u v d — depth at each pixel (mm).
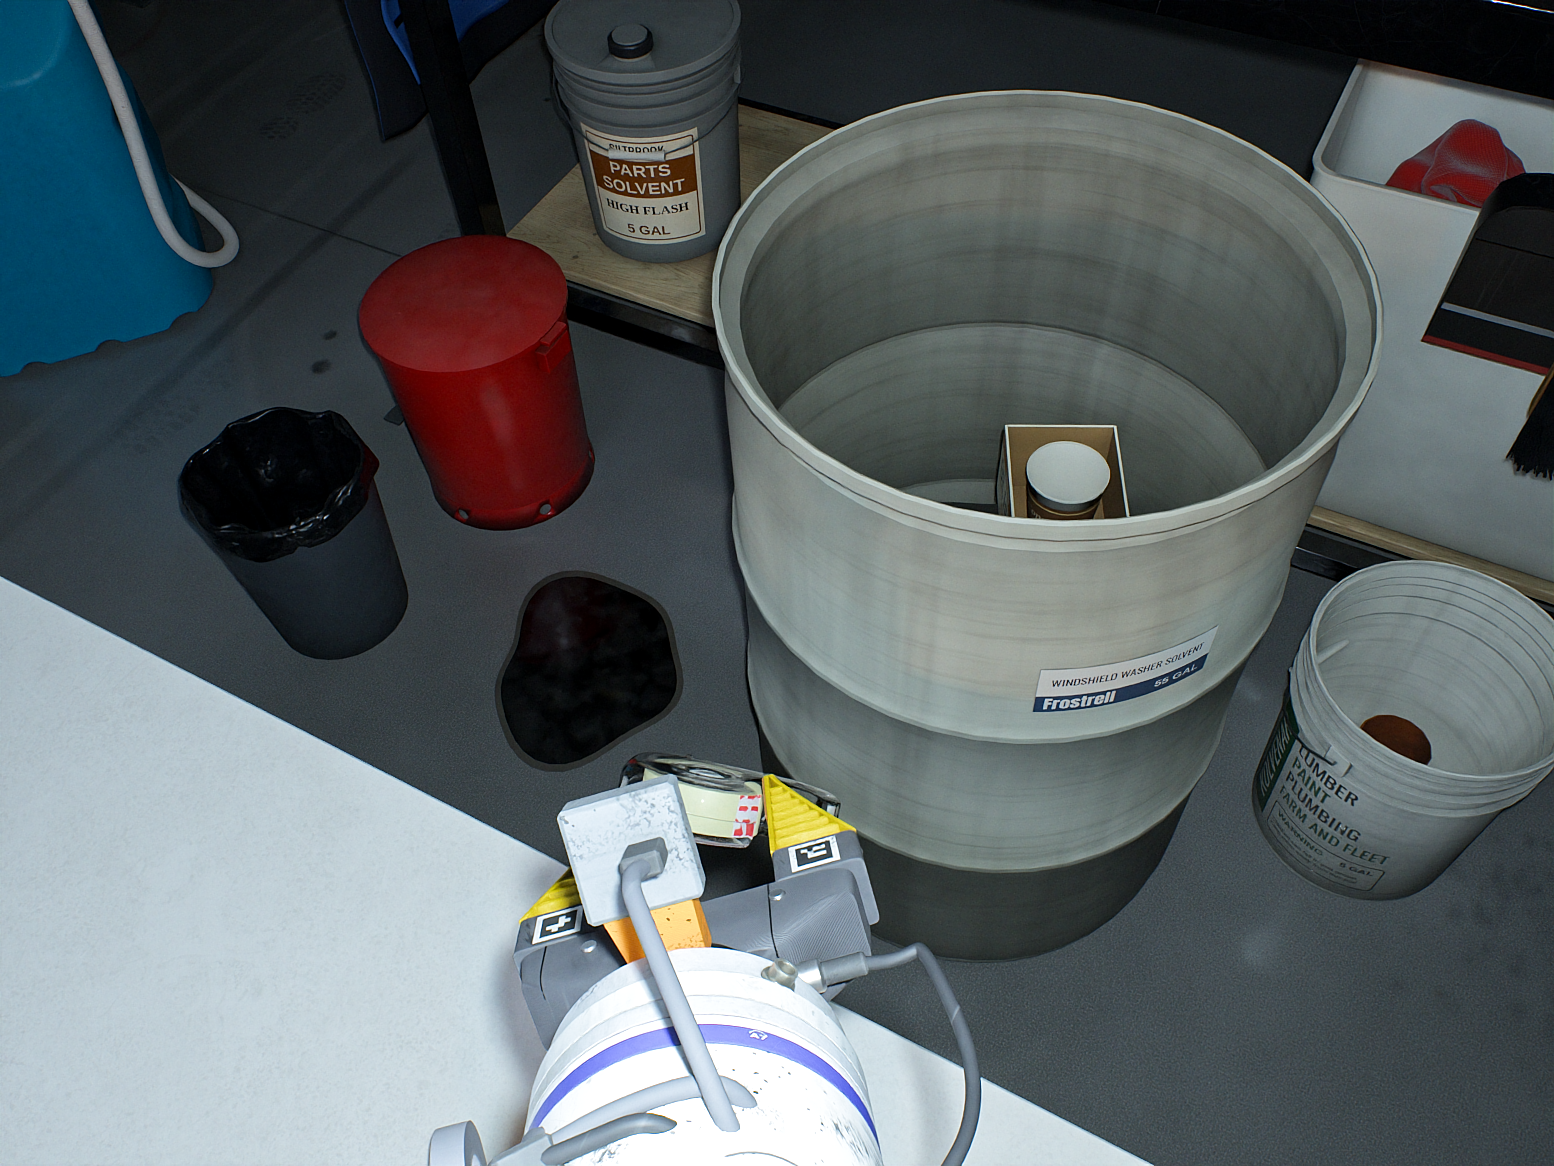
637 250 2255
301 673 2025
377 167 2826
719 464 2252
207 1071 847
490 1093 830
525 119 2910
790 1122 319
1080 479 1428
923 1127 806
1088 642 1111
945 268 1494
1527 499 1696
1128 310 1485
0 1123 833
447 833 943
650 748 1916
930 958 429
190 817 961
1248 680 1940
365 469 1840
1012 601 1070
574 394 2099
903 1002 1671
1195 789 1835
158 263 2429
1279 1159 1538
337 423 1883
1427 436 1698
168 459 2320
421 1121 822
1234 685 1370
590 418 2334
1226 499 991
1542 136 1704
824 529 1115
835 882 456
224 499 1875
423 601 2100
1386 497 1802
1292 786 1654
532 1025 856
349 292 2576
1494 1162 1526
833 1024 378
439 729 1952
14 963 898
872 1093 820
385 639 2058
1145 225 1395
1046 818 1363
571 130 2877
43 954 901
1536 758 1550
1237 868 1761
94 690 1034
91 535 2219
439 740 1941
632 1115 310
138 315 2472
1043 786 1308
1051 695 1173
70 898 926
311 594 1887
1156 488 1634
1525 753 1591
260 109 2983
